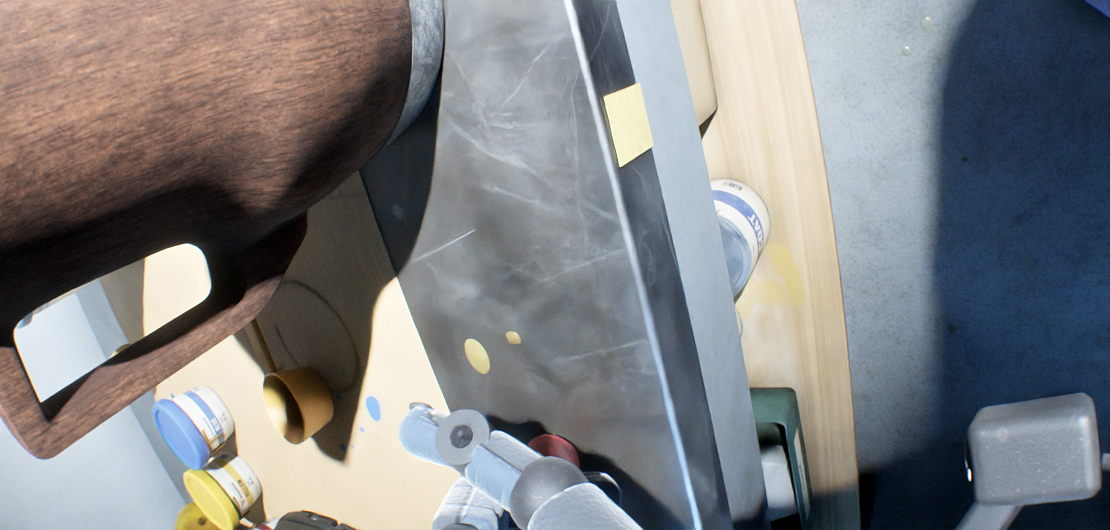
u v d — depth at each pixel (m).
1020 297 0.991
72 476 0.510
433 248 0.271
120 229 0.137
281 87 0.157
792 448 0.951
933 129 0.970
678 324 0.256
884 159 1.025
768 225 0.914
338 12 0.167
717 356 0.415
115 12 0.119
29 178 0.108
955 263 1.027
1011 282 0.990
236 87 0.147
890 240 1.068
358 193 0.279
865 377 1.180
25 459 0.472
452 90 0.236
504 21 0.216
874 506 1.274
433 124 0.246
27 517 0.461
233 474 0.447
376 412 0.338
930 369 1.113
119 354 0.175
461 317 0.279
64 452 0.508
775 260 0.946
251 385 0.401
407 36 0.202
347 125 0.184
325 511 0.425
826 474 1.042
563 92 0.216
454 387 0.299
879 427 1.203
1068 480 0.097
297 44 0.156
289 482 0.435
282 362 0.368
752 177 0.916
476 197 0.250
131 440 0.573
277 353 0.366
